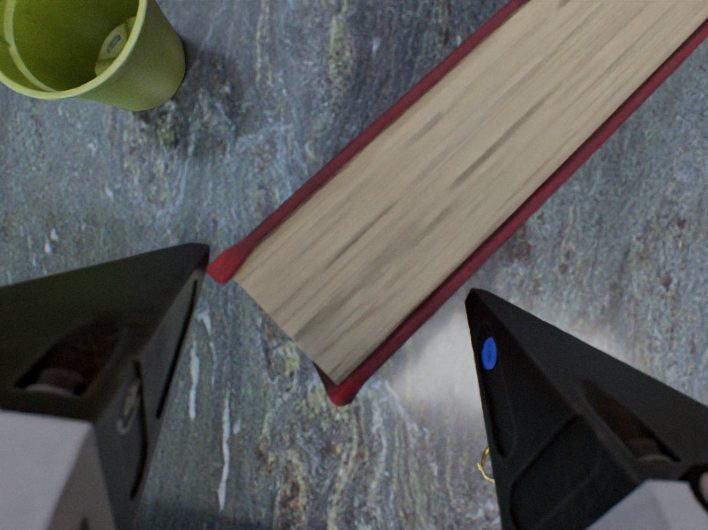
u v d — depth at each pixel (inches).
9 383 2.06
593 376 3.33
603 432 2.66
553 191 4.08
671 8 4.37
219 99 12.17
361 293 3.87
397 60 11.79
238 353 12.29
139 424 2.83
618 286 11.50
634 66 4.32
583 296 11.57
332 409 12.13
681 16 4.41
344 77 11.90
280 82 12.03
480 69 4.05
